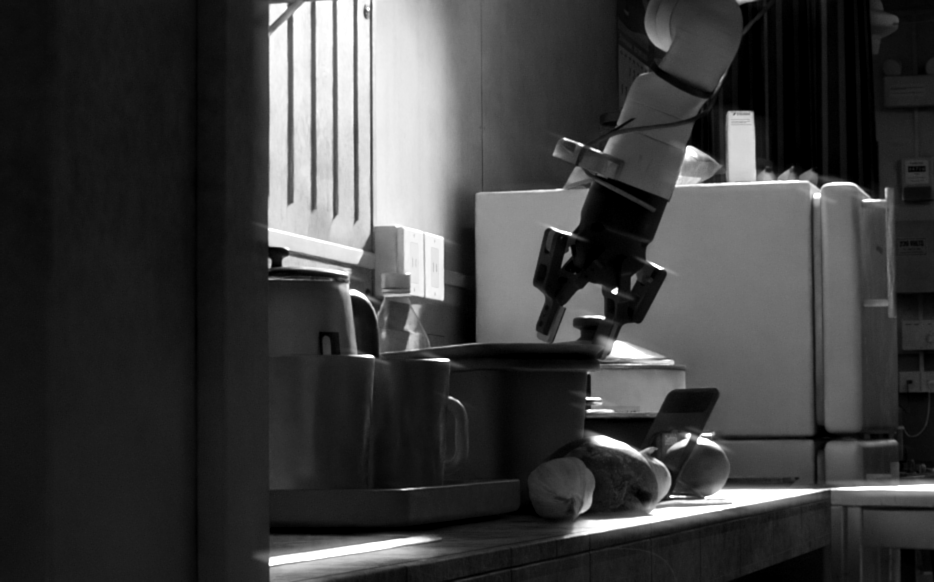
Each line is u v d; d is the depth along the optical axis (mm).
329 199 2730
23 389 612
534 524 1706
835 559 2183
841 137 4529
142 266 669
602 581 1580
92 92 639
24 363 613
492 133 3448
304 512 1554
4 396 614
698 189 3146
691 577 1890
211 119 708
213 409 702
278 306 2142
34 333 612
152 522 671
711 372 3127
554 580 1452
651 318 3154
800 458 3088
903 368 9795
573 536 1505
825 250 3095
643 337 3156
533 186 3674
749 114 3301
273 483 1604
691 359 3136
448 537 1493
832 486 2861
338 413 1590
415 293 2913
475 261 3229
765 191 3121
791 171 3404
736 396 3116
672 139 2222
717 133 4511
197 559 701
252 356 723
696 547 1913
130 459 658
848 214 3088
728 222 3132
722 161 4523
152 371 674
